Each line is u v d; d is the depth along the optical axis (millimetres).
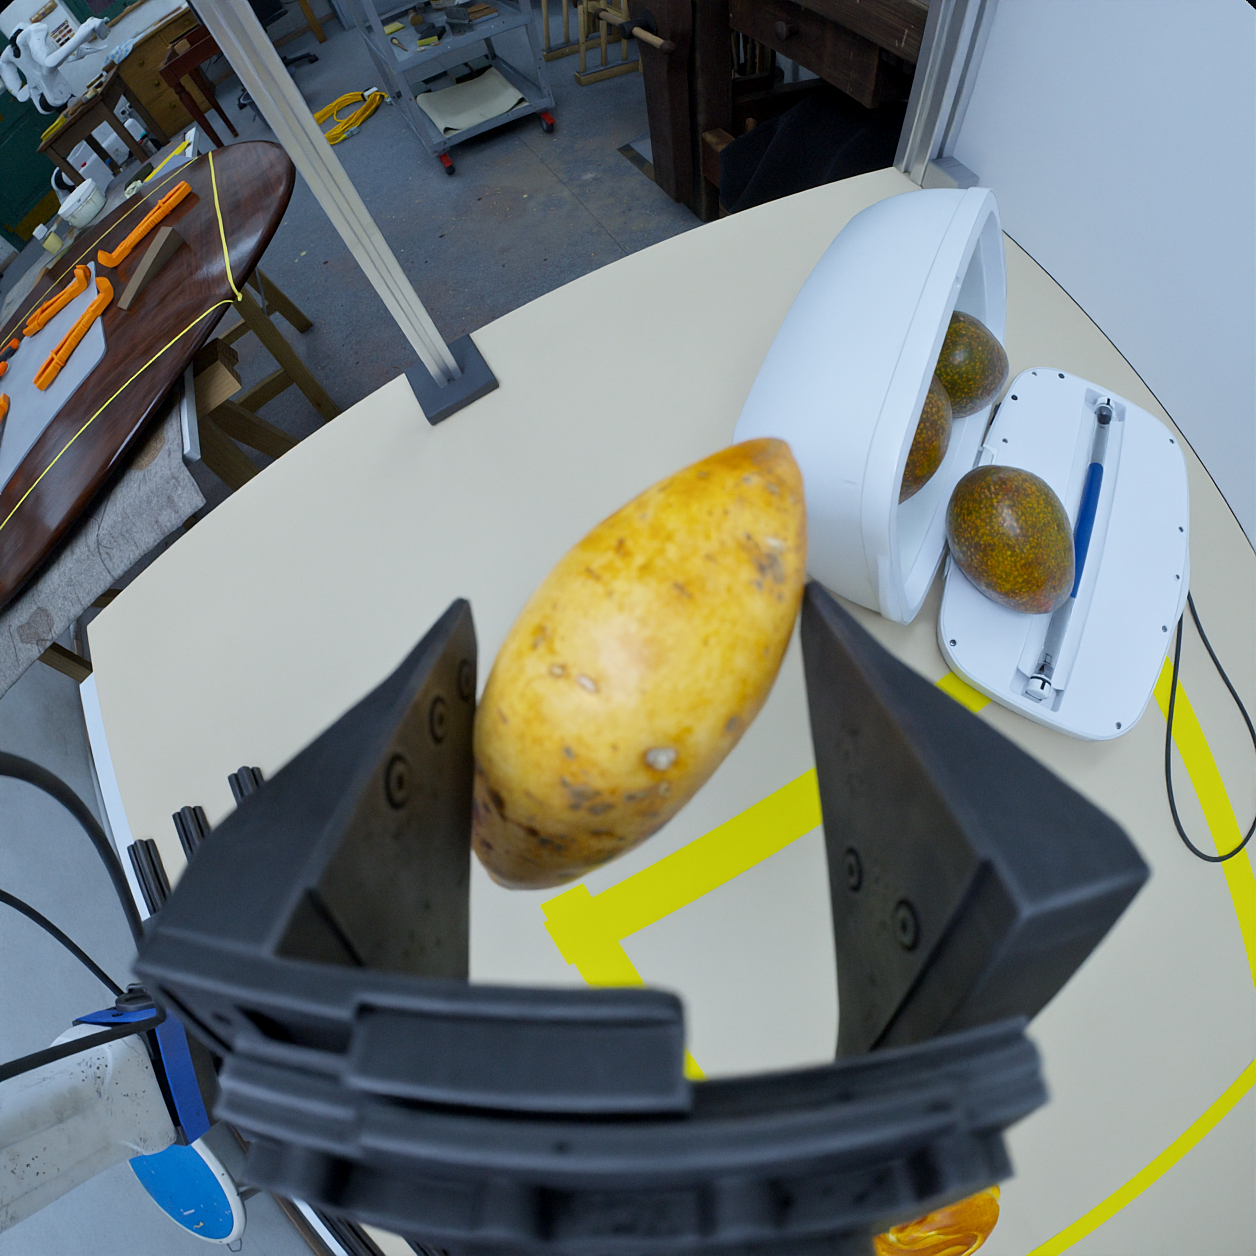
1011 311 404
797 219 443
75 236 716
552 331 437
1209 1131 230
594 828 108
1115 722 287
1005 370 300
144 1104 164
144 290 525
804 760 351
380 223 1563
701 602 94
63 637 1296
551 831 107
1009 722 340
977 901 57
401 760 81
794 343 266
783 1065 310
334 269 1535
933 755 69
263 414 1429
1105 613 306
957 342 292
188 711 404
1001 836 56
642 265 445
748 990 324
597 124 1573
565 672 97
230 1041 51
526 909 349
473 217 1509
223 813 383
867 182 450
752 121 1066
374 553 412
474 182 1555
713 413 406
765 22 690
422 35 1162
